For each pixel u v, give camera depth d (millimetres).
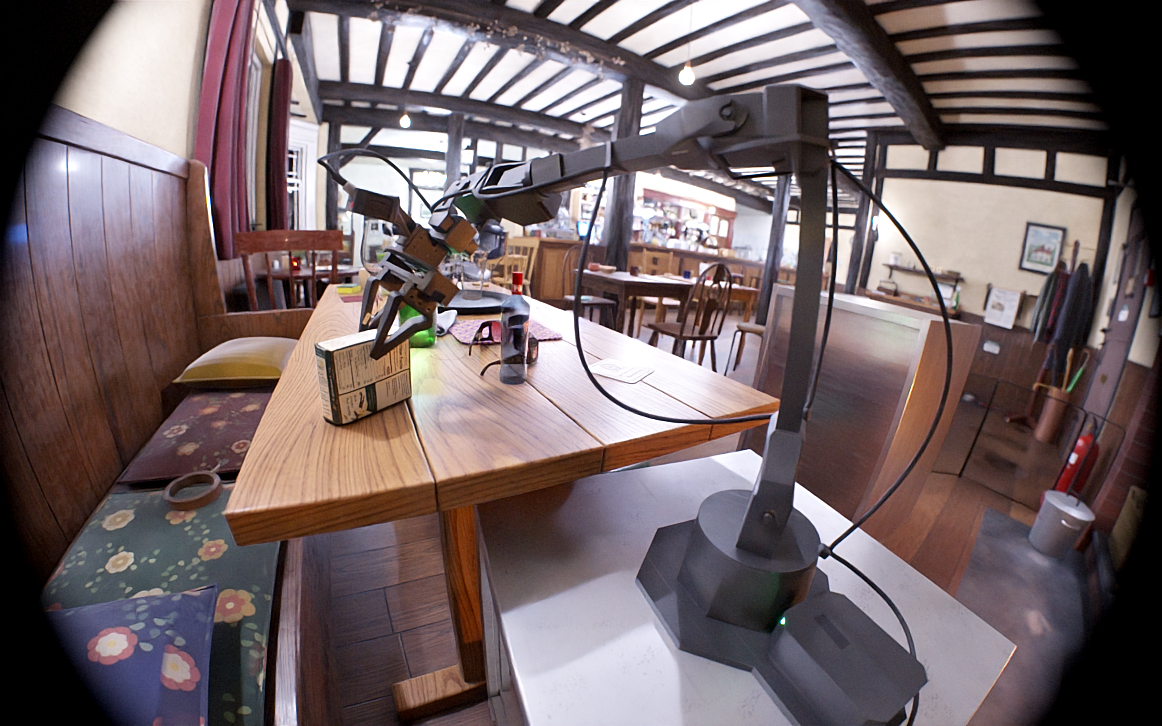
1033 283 2608
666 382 614
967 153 2946
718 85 3710
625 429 443
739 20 2362
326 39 2849
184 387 964
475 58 3562
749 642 284
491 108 4981
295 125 4265
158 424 779
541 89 4355
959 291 3218
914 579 347
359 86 4033
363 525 290
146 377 738
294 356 570
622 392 556
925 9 1577
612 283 2717
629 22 2708
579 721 225
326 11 2059
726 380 652
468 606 617
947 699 205
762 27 2425
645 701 242
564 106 5043
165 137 809
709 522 340
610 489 518
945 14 1534
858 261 4305
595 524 446
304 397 432
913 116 2703
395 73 3856
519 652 277
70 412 439
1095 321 2002
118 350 616
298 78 2977
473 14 2444
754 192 9384
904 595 327
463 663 661
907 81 2287
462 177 10260
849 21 1757
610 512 470
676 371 676
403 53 3353
